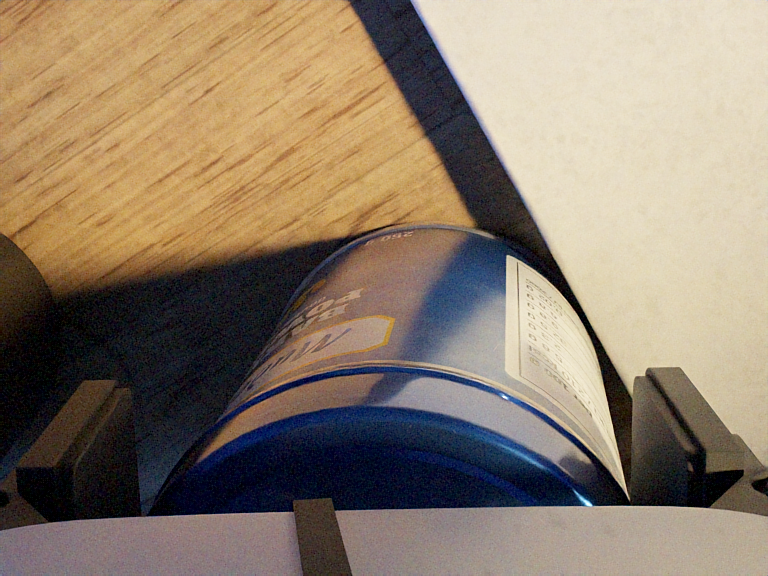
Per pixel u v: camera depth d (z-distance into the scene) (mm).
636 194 267
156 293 303
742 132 261
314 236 295
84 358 310
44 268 304
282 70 285
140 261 301
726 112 260
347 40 282
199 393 309
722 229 267
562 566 113
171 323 305
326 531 122
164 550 120
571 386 217
